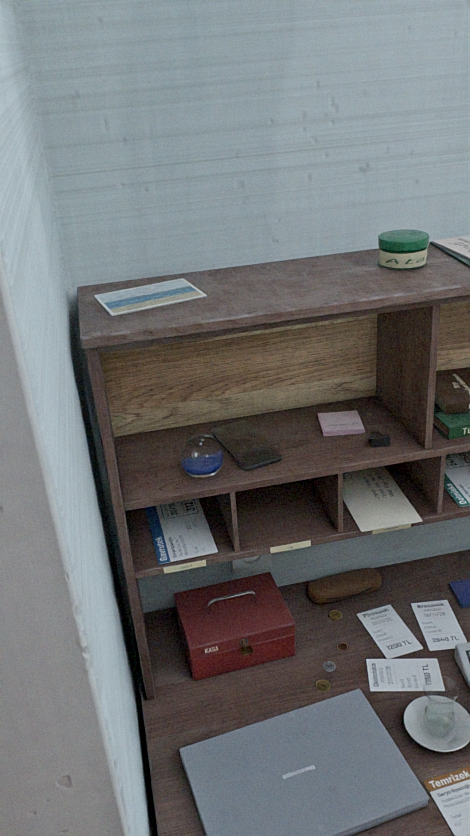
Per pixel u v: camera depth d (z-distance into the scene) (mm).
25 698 646
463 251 1193
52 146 1115
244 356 1313
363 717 1236
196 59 1102
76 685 651
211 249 1236
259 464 1197
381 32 1139
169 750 1233
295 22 1107
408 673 1340
